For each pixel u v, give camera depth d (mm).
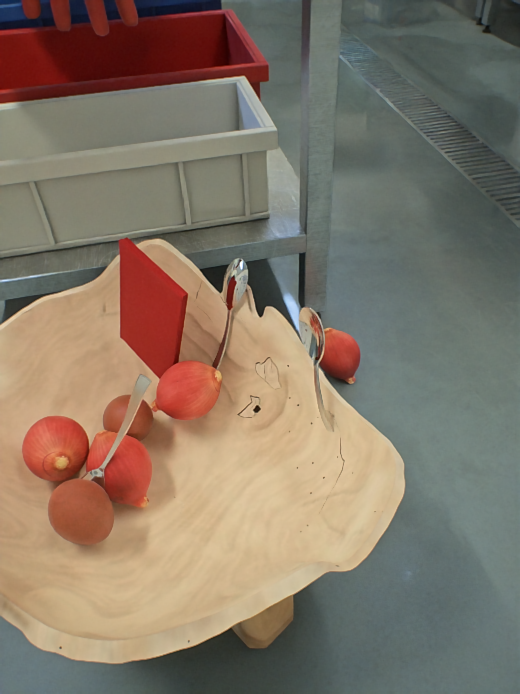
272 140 819
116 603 518
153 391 731
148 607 506
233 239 879
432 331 1003
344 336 895
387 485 506
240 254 881
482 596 667
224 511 623
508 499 757
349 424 605
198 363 661
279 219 917
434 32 2301
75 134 966
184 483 663
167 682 613
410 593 672
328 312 1052
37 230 849
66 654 440
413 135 1597
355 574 691
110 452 595
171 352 667
